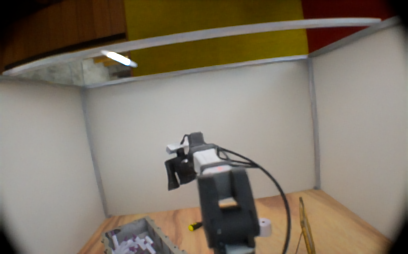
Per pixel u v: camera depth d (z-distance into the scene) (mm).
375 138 717
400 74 559
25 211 626
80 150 1049
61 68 5296
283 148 1175
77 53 594
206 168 382
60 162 874
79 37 1629
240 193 331
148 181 1189
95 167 1162
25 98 708
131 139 1162
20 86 685
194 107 1147
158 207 1206
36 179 713
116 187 1191
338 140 963
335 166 1010
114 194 1196
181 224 1043
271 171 1189
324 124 1073
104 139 1161
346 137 898
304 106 1151
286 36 1480
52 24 1628
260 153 1177
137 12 1519
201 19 1494
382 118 670
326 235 776
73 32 1626
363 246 655
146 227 944
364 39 695
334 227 813
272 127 1162
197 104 1145
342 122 916
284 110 1153
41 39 1647
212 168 381
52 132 848
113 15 1595
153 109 1146
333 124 990
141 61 1557
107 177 1185
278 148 1175
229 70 1127
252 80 1134
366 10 1413
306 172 1192
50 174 797
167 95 1138
